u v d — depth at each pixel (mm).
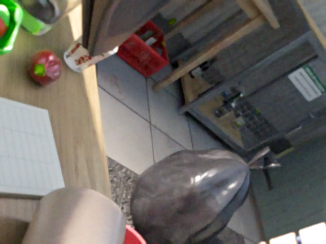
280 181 2814
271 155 3897
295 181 2742
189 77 2936
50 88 499
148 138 2218
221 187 1612
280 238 891
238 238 2482
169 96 2702
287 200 2712
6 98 431
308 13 2822
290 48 2381
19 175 383
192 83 2925
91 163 491
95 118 544
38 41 525
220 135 2889
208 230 1659
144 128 2237
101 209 340
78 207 332
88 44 171
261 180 2914
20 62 477
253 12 2215
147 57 2498
